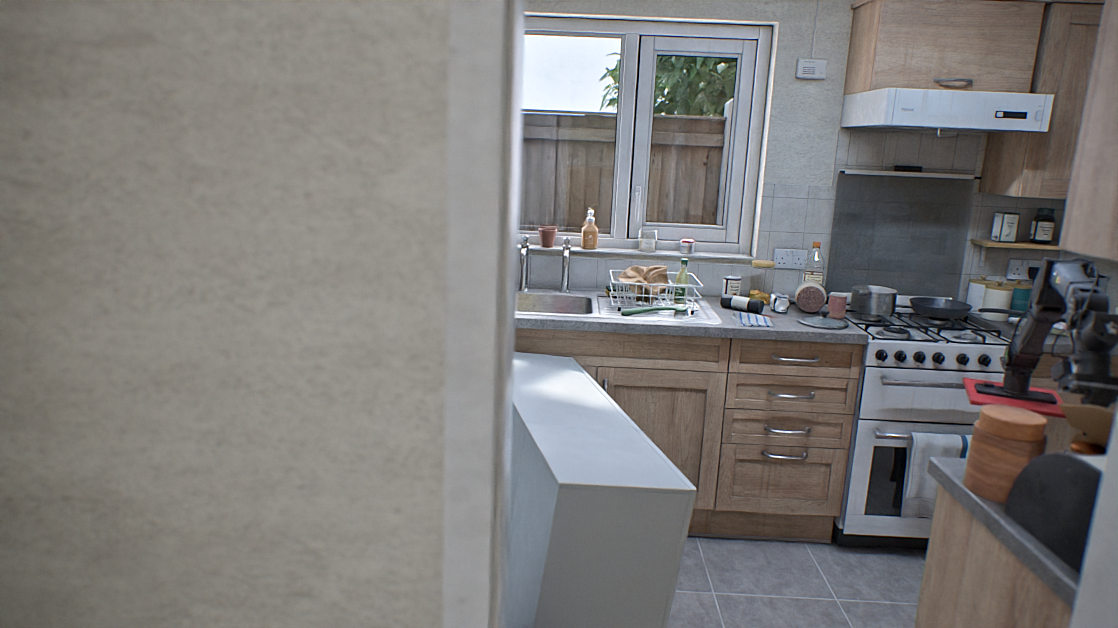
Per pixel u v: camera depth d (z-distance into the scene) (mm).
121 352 926
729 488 3025
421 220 881
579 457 1926
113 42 847
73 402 942
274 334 916
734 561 2962
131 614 1005
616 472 1869
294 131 862
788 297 3431
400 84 848
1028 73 2899
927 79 2914
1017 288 3209
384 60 843
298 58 845
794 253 3370
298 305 907
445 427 920
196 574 990
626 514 1813
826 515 3039
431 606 990
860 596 2765
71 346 926
